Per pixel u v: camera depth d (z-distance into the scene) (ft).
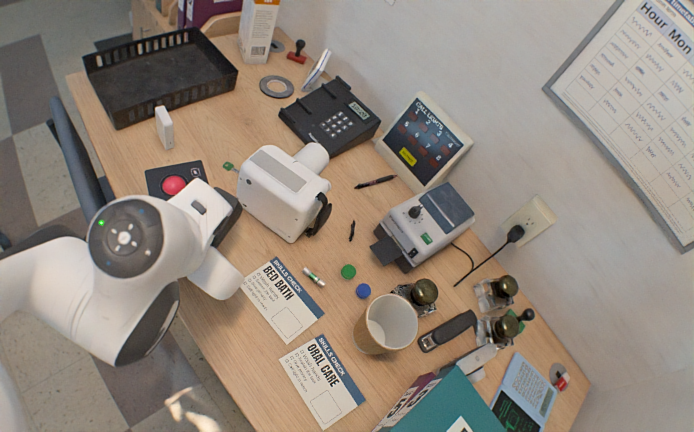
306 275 2.371
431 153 2.842
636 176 1.853
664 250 1.868
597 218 2.181
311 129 2.937
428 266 2.722
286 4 3.561
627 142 1.819
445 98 2.730
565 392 2.531
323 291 2.352
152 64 2.889
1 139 4.448
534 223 2.463
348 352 2.194
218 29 3.448
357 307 2.369
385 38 2.876
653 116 1.631
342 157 3.009
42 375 3.302
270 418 1.857
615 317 2.321
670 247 1.828
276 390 1.947
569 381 2.598
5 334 3.329
